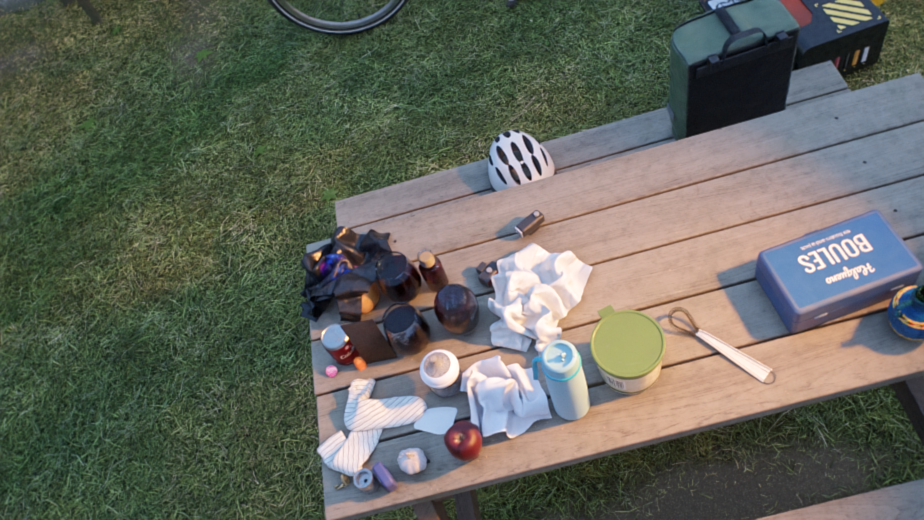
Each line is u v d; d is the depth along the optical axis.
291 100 3.408
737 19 1.994
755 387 1.539
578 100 3.045
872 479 2.083
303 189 3.103
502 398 1.567
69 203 3.351
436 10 3.531
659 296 1.691
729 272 1.686
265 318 2.788
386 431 1.655
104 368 2.830
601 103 3.006
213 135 3.392
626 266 1.749
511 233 1.870
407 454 1.538
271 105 3.418
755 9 2.012
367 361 1.745
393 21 3.527
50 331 2.981
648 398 1.573
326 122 3.278
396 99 3.256
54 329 2.979
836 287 1.517
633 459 2.248
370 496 1.585
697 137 1.903
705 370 1.579
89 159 3.471
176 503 2.478
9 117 3.774
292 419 2.552
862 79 2.812
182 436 2.603
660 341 1.511
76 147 3.546
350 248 1.889
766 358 1.566
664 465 2.220
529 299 1.712
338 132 3.237
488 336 1.727
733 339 1.602
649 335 1.523
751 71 2.028
